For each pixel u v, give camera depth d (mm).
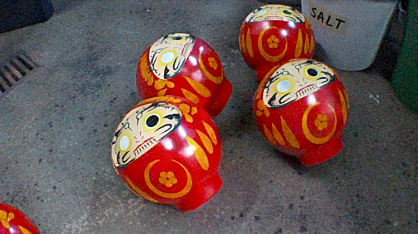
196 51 507
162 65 500
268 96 462
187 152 388
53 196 508
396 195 447
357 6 525
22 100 705
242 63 722
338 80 444
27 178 537
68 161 562
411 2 473
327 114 420
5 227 315
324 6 579
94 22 938
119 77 724
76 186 522
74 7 1051
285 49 556
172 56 501
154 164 380
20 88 741
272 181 503
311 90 427
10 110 683
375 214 431
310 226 438
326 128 425
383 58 707
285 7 601
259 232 442
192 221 466
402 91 581
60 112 660
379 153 513
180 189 398
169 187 392
